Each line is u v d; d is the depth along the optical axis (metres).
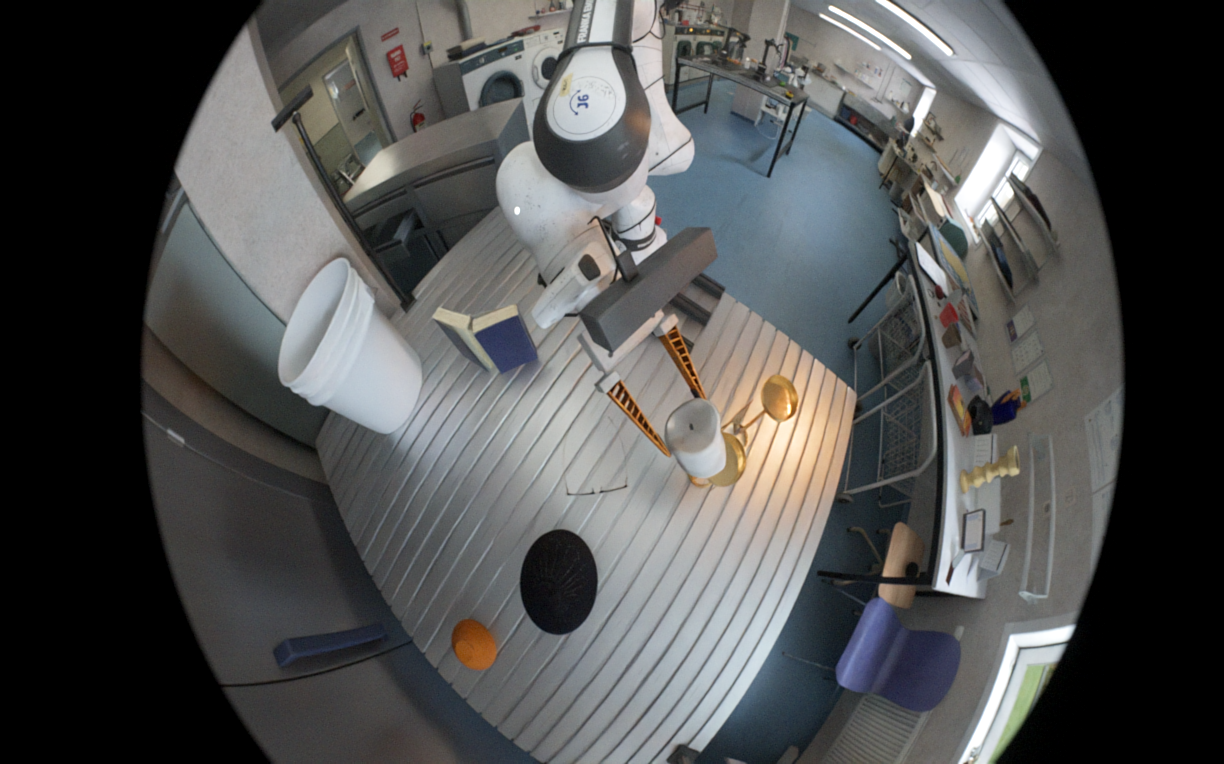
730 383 0.725
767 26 2.053
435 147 1.020
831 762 0.454
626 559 0.559
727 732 0.870
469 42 1.301
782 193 2.566
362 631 0.318
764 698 0.948
